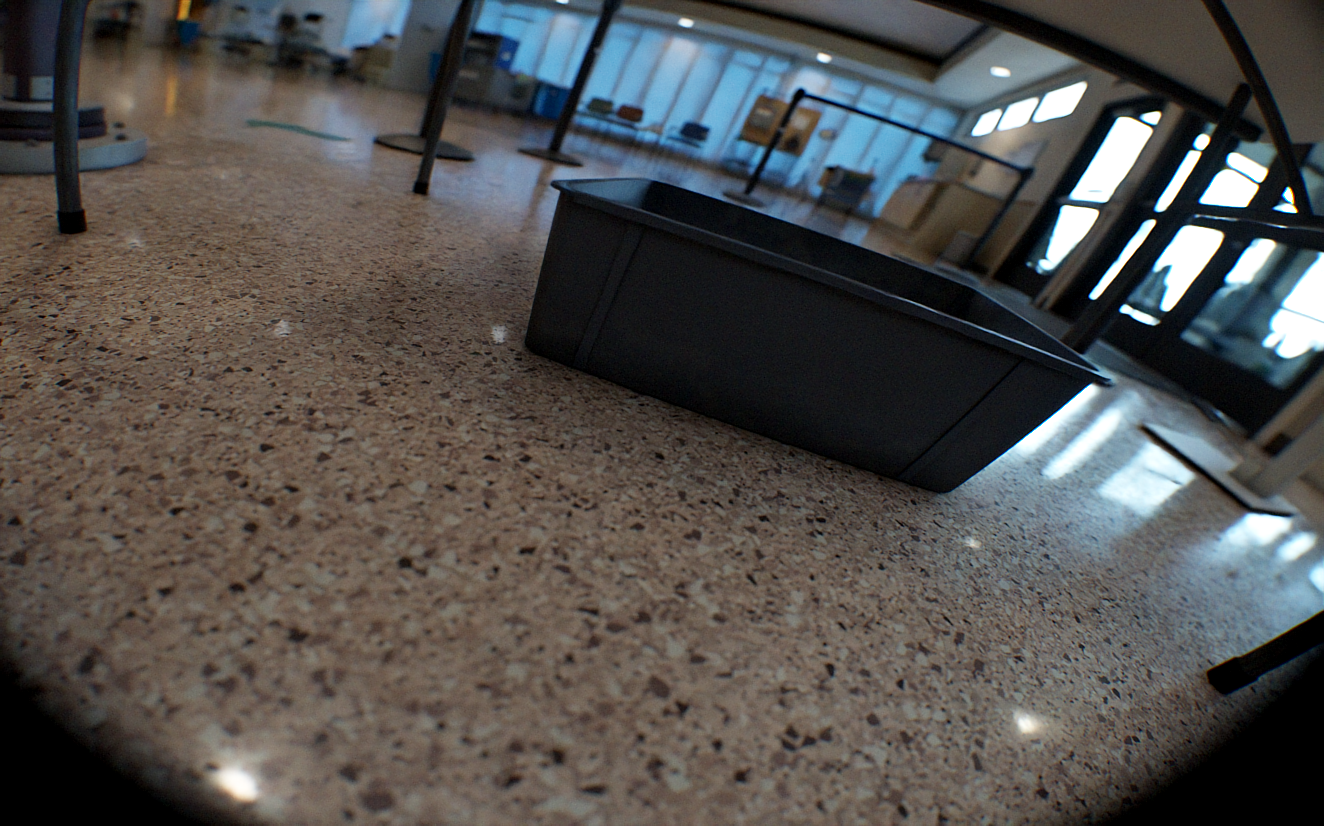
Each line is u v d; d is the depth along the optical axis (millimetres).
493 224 844
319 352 350
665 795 131
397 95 5154
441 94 808
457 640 180
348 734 123
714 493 335
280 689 130
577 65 8343
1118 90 2906
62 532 144
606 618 214
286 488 226
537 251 764
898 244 4092
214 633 140
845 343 362
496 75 6258
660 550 270
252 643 143
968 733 175
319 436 271
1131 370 1606
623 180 526
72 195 351
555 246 391
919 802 135
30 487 153
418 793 110
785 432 418
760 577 267
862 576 286
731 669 200
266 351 327
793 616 242
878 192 7842
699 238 345
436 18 7631
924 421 376
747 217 643
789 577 272
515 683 168
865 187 7338
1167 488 567
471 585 211
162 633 129
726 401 418
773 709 181
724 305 375
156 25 8803
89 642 110
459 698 153
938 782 146
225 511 197
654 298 388
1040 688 207
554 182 369
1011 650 238
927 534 346
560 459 324
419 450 290
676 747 154
